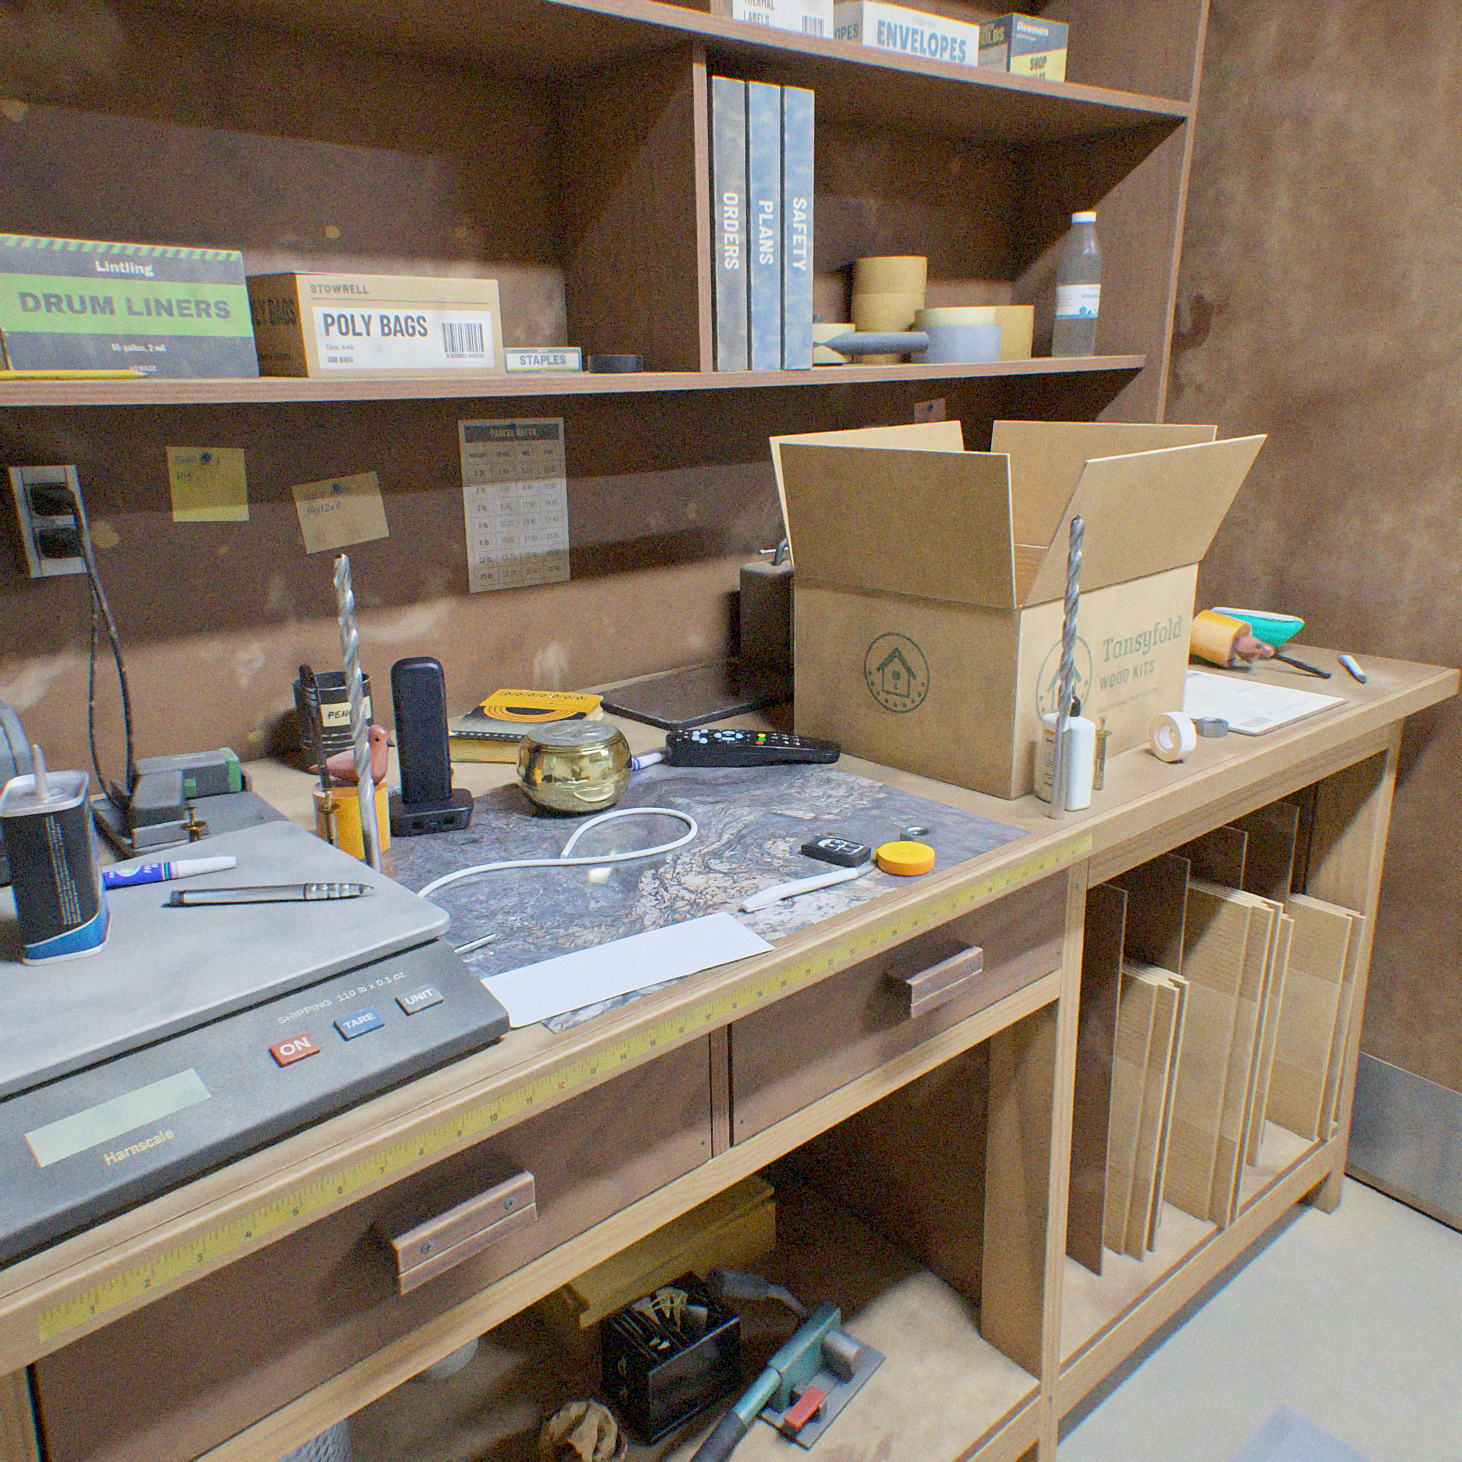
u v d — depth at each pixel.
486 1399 1.473
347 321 1.232
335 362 1.232
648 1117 0.964
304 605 1.435
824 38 1.389
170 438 1.308
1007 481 1.164
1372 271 1.790
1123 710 1.398
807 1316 1.496
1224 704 1.587
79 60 1.199
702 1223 1.611
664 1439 1.416
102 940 0.852
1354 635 1.900
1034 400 2.143
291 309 1.214
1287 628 1.768
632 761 1.270
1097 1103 1.586
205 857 1.002
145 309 1.129
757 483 1.849
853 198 1.856
